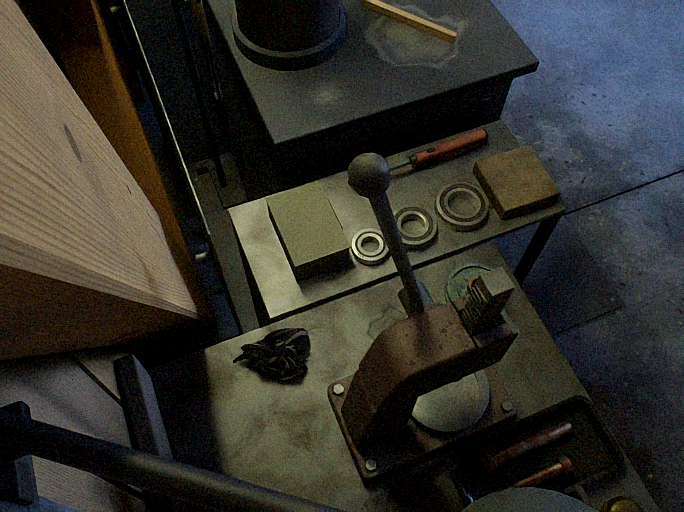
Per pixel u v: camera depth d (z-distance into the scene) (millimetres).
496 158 1079
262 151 1223
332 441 859
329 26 1053
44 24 1304
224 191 2097
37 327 317
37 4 1276
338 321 949
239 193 2094
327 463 844
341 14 1099
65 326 362
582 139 2250
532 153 1085
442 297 971
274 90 1051
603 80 2399
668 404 1765
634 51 2481
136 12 1575
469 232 1038
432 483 833
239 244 1124
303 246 956
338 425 870
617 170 2181
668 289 1949
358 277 993
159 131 2246
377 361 662
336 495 824
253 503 231
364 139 1111
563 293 1934
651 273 1977
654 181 2169
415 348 631
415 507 817
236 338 933
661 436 1720
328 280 989
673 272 1979
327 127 1013
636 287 1951
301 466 842
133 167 1547
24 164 194
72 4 1299
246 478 833
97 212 306
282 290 980
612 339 1862
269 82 1060
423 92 1053
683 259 2004
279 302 969
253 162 1427
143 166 1555
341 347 928
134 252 401
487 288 570
